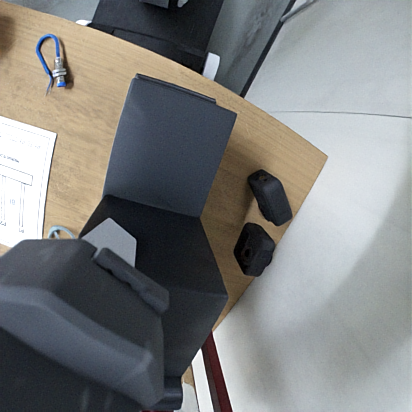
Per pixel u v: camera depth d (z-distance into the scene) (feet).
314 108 1.329
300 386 0.684
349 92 1.044
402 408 0.345
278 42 2.448
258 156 0.997
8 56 0.608
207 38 2.246
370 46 0.936
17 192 0.829
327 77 1.278
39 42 0.614
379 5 0.891
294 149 1.015
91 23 1.881
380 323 0.543
